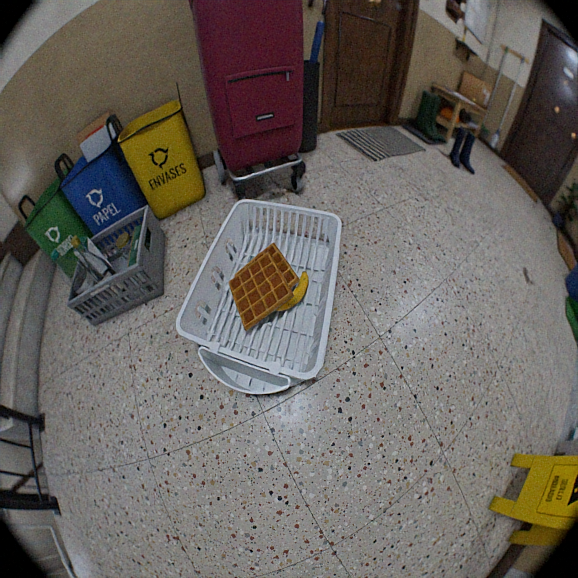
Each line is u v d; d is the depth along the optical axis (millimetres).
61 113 369
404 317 596
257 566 258
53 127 375
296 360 528
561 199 834
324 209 845
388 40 870
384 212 839
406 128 1423
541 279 634
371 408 473
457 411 430
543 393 351
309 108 897
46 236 477
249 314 553
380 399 483
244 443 440
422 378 497
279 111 583
